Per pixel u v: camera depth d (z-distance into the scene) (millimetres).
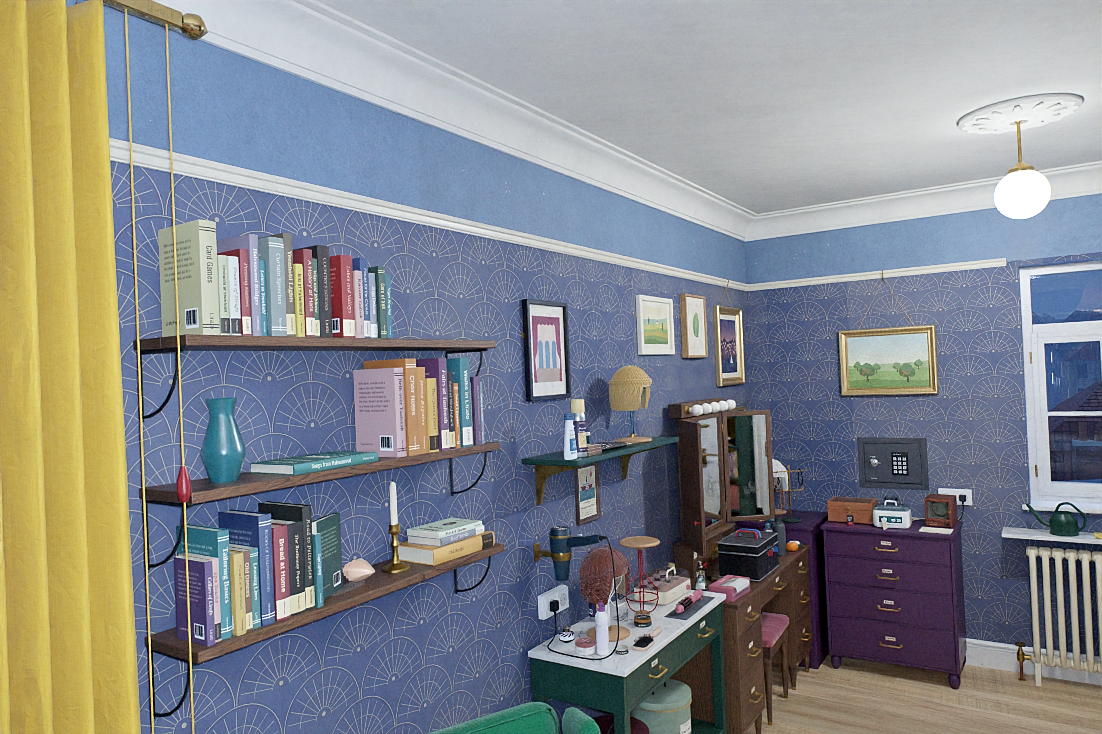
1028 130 3394
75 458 1289
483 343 2388
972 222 4447
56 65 1296
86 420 1369
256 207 1953
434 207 2534
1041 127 3357
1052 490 4377
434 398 2212
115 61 1668
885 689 4191
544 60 2408
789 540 4580
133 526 1657
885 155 3708
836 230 4870
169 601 1718
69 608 1295
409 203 2434
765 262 5128
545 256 3092
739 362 4967
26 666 1244
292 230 2045
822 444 4937
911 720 3820
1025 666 4319
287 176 2040
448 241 2586
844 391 4831
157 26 1752
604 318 3488
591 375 3366
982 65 2607
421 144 2494
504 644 2753
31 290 1237
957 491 4480
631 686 2673
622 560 2937
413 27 2143
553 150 3114
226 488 1621
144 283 1700
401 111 2402
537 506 2968
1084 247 4152
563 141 3117
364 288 2005
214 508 1820
